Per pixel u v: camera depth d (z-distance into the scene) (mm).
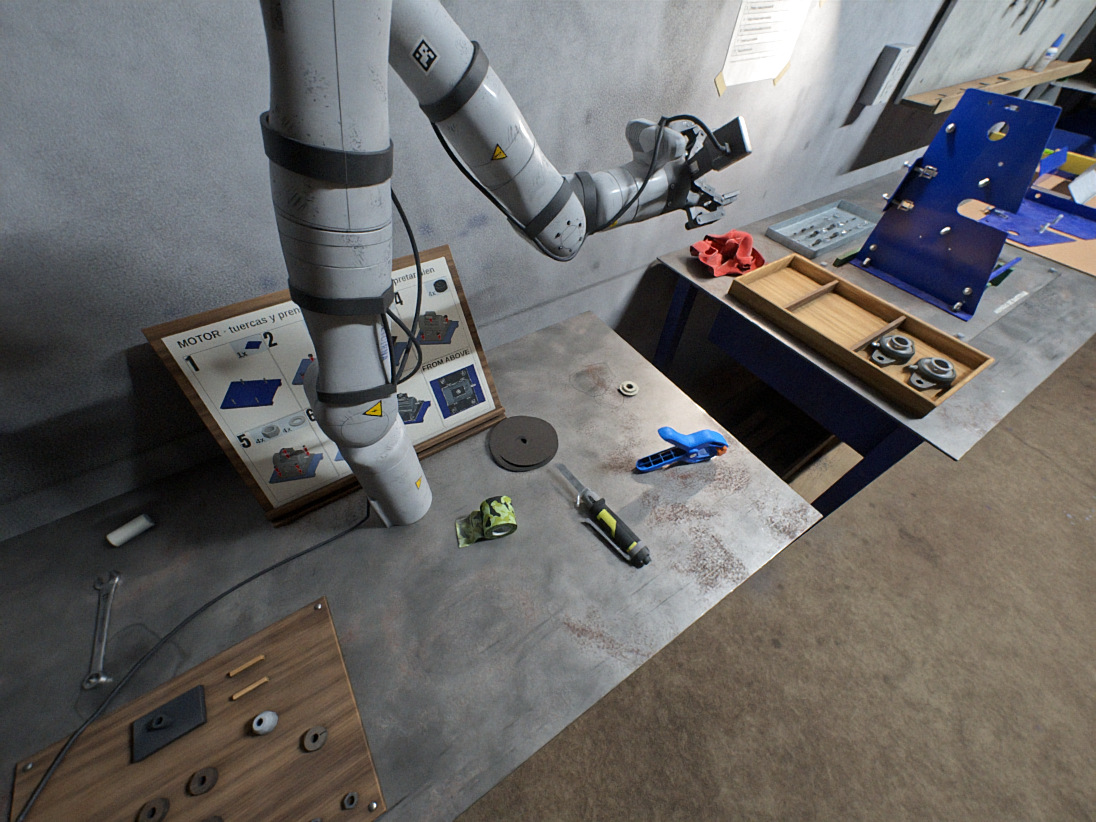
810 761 1115
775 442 1495
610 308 1139
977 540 1528
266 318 611
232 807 471
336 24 247
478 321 909
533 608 621
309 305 364
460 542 681
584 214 477
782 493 755
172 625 596
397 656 577
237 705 531
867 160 1361
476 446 807
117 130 446
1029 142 763
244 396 623
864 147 1297
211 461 772
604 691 557
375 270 365
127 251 516
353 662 571
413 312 709
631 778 1085
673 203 553
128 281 536
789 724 1165
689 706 1187
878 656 1278
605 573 656
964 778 1100
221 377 604
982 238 865
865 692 1218
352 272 351
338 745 508
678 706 1186
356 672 564
